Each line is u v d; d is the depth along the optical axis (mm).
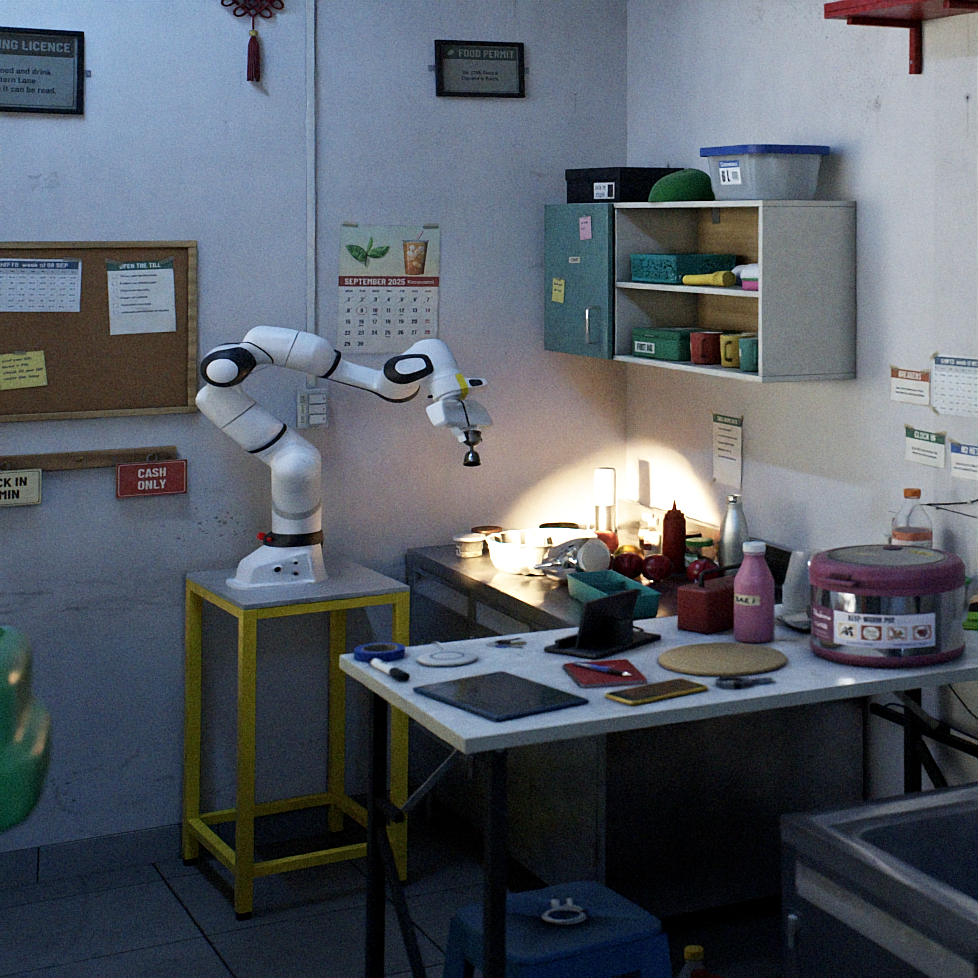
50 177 4447
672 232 4756
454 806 4551
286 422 4723
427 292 4892
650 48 5035
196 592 4499
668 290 4431
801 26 4353
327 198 4764
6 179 4402
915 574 3214
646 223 4721
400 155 4855
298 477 4358
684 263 4472
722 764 3938
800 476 4367
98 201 4500
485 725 2856
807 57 4330
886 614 3207
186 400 4592
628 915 3191
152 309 4549
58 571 4471
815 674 3171
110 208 4513
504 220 4995
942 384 3869
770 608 3409
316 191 4751
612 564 4424
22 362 4411
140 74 4542
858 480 4151
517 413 5020
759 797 3981
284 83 4708
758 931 4134
